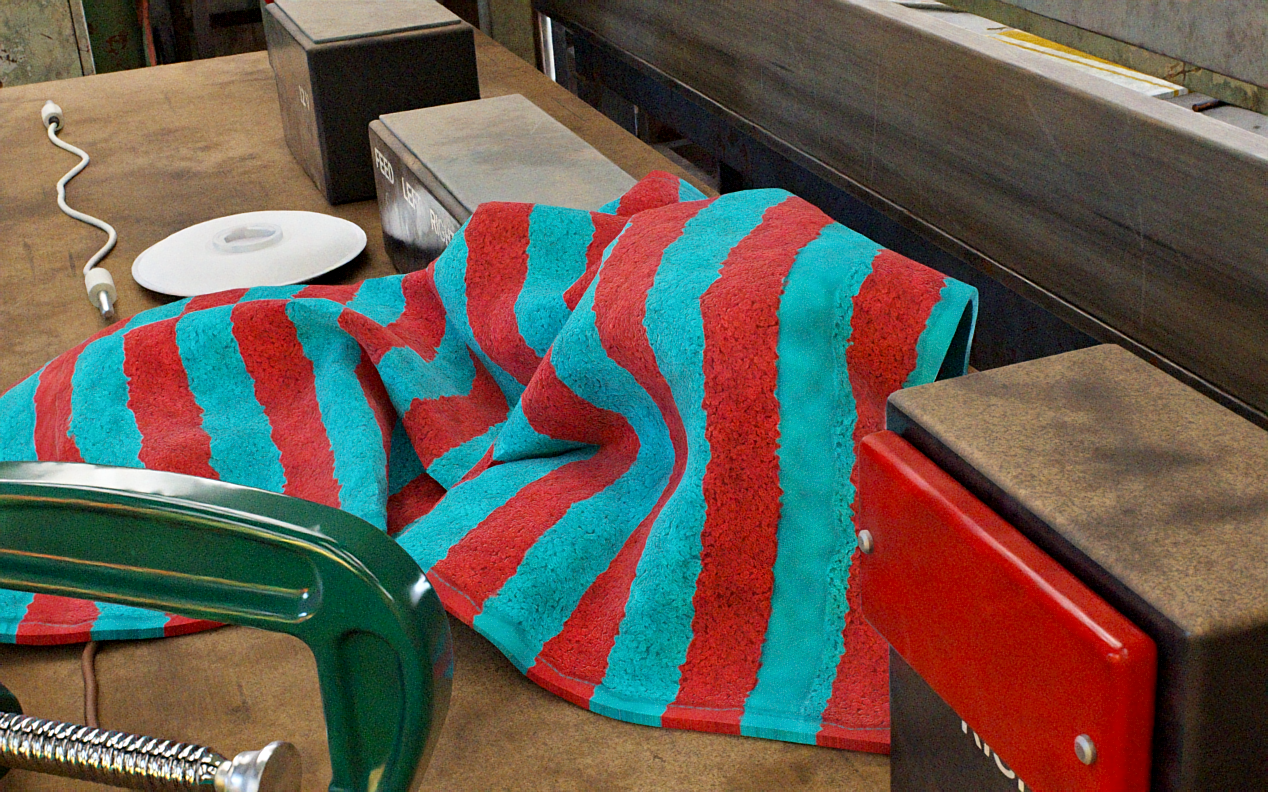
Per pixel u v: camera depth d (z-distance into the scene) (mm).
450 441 686
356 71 1034
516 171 829
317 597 462
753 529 564
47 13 2706
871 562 449
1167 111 735
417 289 776
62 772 524
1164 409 431
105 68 4567
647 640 564
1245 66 595
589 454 651
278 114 1266
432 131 902
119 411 703
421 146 878
